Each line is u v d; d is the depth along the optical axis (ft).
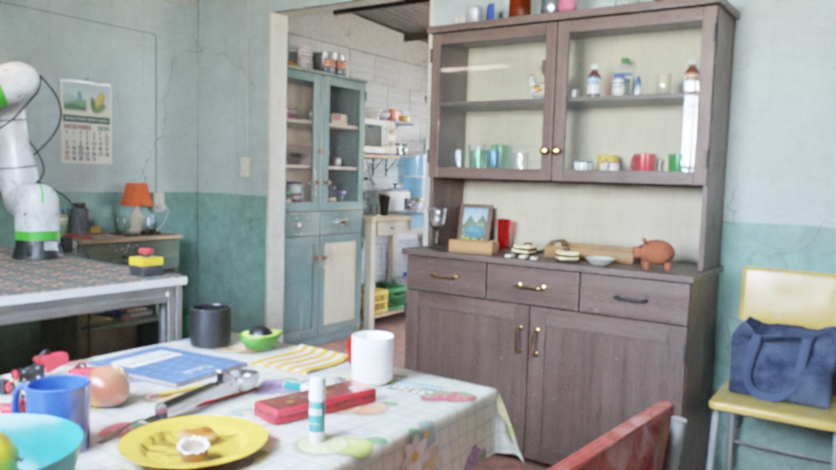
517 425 9.276
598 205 9.957
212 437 3.351
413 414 3.929
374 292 17.664
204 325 5.191
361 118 16.605
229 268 14.362
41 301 5.918
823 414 7.449
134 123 13.515
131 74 13.393
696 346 8.398
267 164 13.597
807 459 8.679
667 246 8.380
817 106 8.427
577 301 8.727
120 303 6.526
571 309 8.775
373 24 19.050
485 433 4.350
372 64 19.144
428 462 3.830
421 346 10.096
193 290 14.889
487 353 9.500
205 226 14.714
